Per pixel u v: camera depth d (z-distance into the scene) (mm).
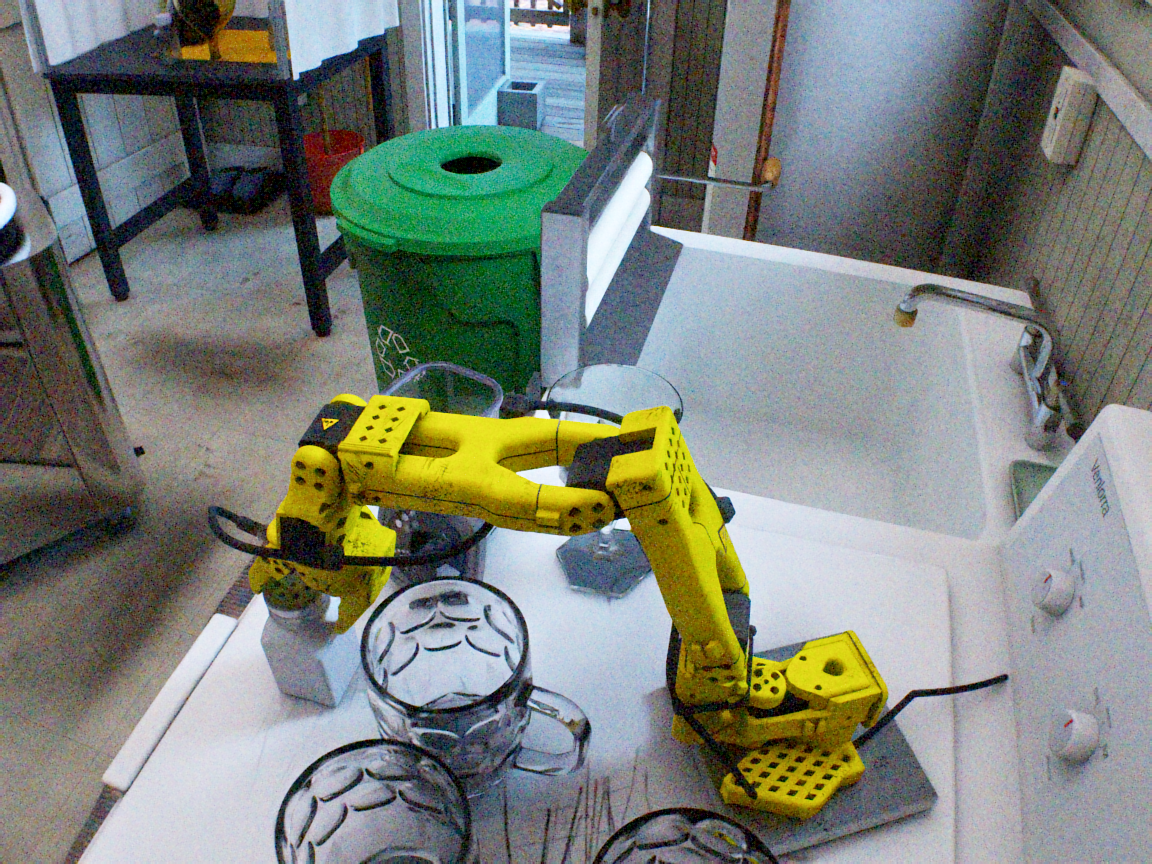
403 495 400
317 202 3158
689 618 404
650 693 572
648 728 552
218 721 543
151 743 527
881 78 1224
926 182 1348
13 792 1398
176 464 2102
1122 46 946
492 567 656
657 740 545
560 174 1701
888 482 1296
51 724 1516
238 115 3350
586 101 2127
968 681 598
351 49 2222
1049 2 1268
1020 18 1471
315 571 438
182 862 467
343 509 427
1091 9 1076
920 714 560
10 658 1624
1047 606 558
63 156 2721
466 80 3323
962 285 1162
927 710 562
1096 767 455
